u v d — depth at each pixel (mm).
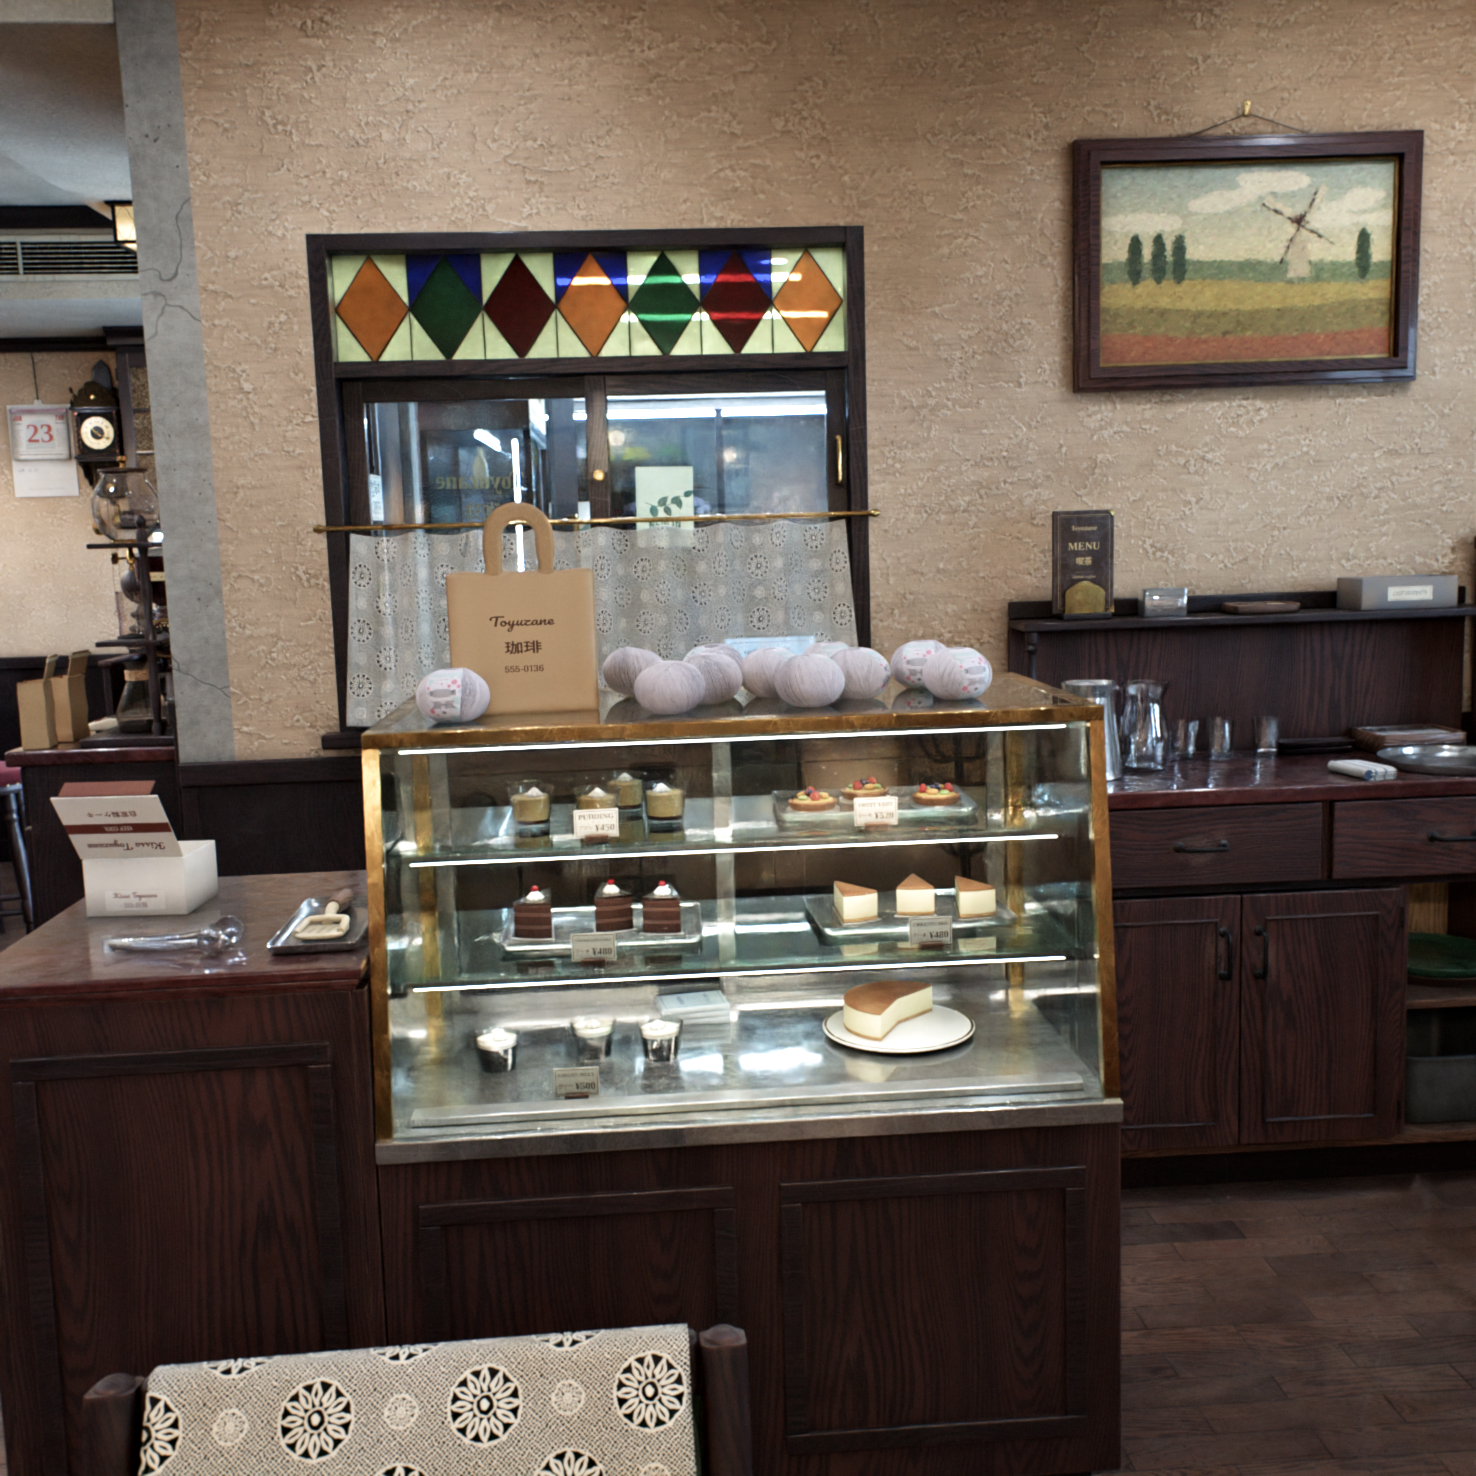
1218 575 3457
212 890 2336
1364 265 3375
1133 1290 2764
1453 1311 2670
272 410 3261
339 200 3215
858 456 3363
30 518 6667
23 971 1968
